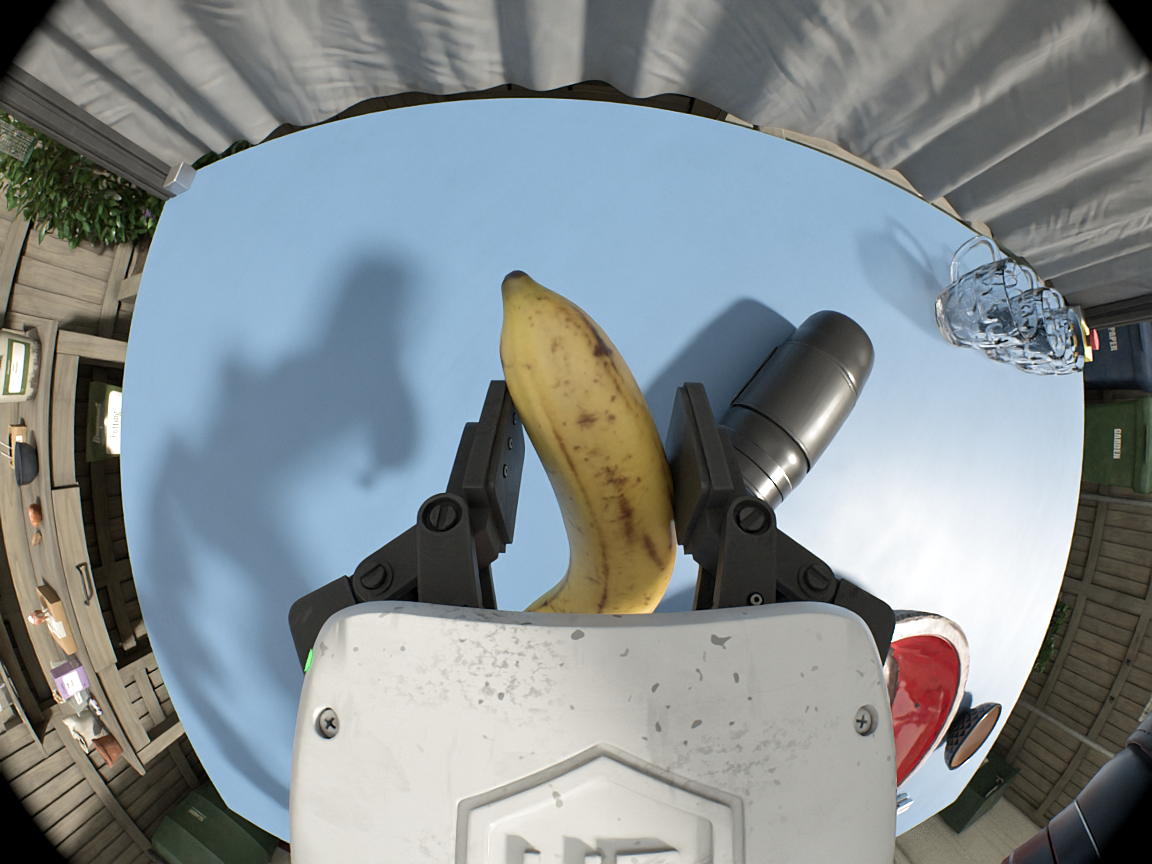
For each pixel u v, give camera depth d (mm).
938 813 880
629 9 206
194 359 309
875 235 325
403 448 315
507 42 255
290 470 313
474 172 317
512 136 317
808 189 323
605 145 319
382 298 315
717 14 198
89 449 560
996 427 329
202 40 119
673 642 50
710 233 321
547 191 318
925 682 273
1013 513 331
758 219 322
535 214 318
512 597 317
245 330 311
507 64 287
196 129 239
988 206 275
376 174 315
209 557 309
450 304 316
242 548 311
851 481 323
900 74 181
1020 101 107
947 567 327
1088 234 172
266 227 312
